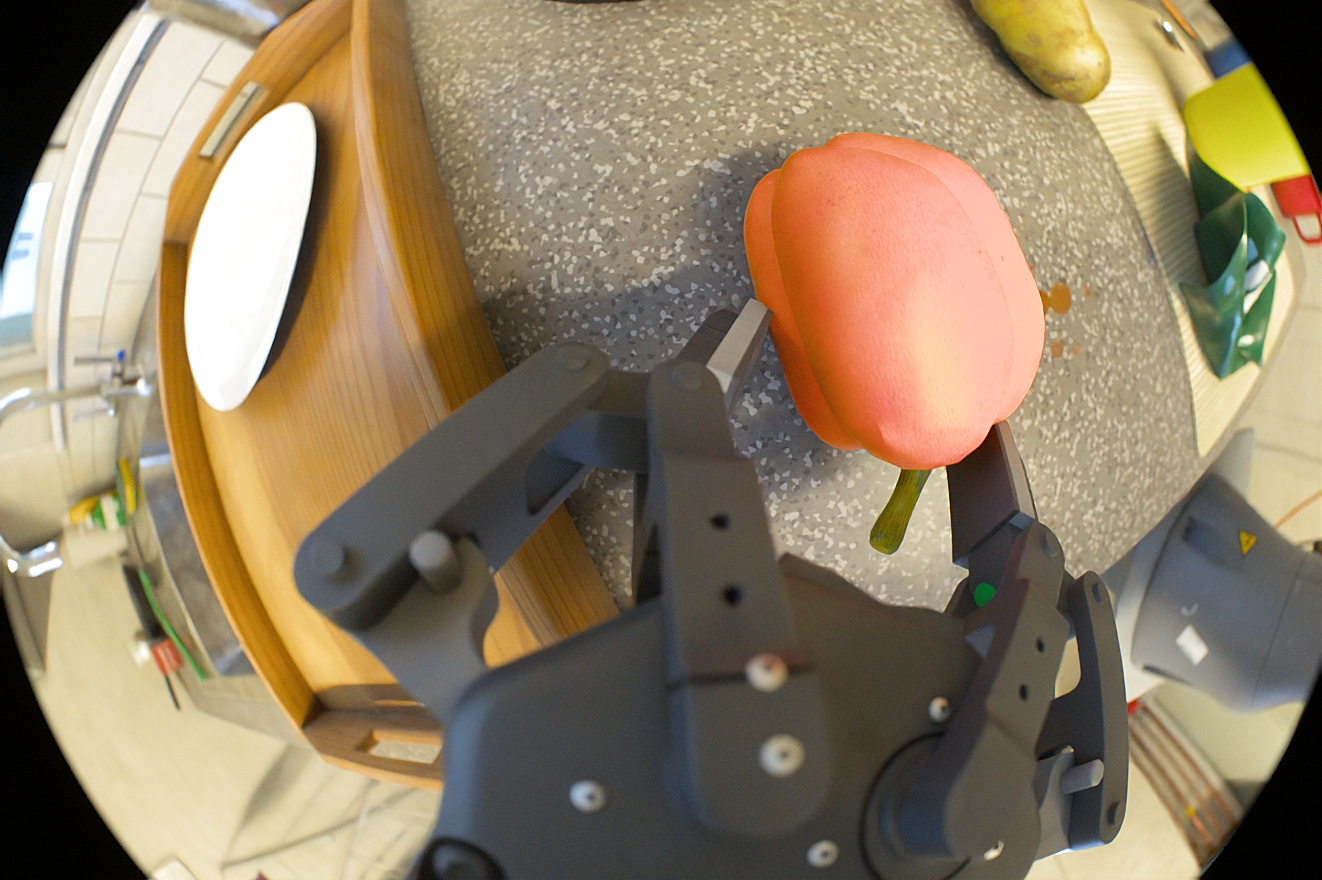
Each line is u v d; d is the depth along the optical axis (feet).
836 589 0.168
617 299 0.489
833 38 0.390
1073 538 0.437
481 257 0.506
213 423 0.637
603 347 0.500
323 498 0.578
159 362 0.526
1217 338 0.270
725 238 0.461
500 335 0.517
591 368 0.227
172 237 0.526
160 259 0.502
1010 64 0.340
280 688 0.619
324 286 0.522
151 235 0.577
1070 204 0.370
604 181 0.470
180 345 0.599
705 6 0.406
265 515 0.627
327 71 0.469
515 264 0.501
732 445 0.207
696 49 0.422
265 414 0.585
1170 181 0.287
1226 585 0.388
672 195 0.461
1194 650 0.440
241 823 1.133
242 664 1.073
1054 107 0.339
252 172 0.498
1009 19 0.252
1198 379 0.339
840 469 0.479
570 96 0.456
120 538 1.210
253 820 1.293
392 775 0.444
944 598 0.480
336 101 0.475
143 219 0.488
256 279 0.529
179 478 0.550
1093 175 0.348
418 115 0.464
